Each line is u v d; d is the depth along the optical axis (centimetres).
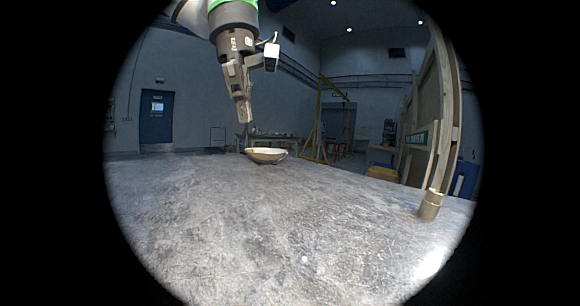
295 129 841.8
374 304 7.1
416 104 136.2
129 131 215.8
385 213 27.5
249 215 25.2
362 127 786.9
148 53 200.3
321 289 10.5
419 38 441.3
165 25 200.8
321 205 32.3
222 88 443.7
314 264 14.7
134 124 226.4
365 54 705.5
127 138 212.8
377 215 27.0
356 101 797.9
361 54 723.4
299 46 722.5
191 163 51.2
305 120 910.7
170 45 246.4
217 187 34.9
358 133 807.4
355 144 798.0
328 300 8.9
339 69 846.2
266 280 11.5
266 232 20.9
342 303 8.3
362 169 390.7
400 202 32.5
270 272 12.8
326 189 42.6
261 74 567.0
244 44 17.1
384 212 28.0
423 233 17.4
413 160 148.6
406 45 513.4
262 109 617.2
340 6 501.8
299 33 695.0
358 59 744.1
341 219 26.2
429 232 17.0
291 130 813.1
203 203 25.6
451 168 46.9
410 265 11.2
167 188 26.9
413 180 127.8
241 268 12.6
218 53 17.0
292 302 8.8
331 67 884.5
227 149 467.8
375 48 652.0
